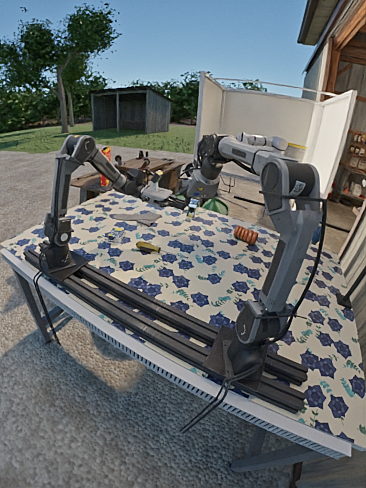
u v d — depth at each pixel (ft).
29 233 3.307
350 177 12.068
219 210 4.783
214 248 2.933
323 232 0.870
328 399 1.092
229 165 8.048
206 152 1.803
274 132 8.514
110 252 2.877
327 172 5.608
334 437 0.856
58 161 1.891
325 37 6.513
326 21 6.447
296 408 1.047
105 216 3.770
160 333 1.711
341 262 3.914
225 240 3.106
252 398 1.250
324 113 6.470
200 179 2.061
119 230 3.158
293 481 1.808
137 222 3.578
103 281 2.223
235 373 1.278
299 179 0.861
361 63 8.033
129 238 3.166
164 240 3.116
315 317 1.791
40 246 2.805
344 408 0.992
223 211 4.911
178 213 3.872
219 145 1.582
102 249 2.936
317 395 1.145
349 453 0.733
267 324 1.131
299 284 2.231
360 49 7.617
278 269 0.983
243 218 9.749
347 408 0.984
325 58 6.562
